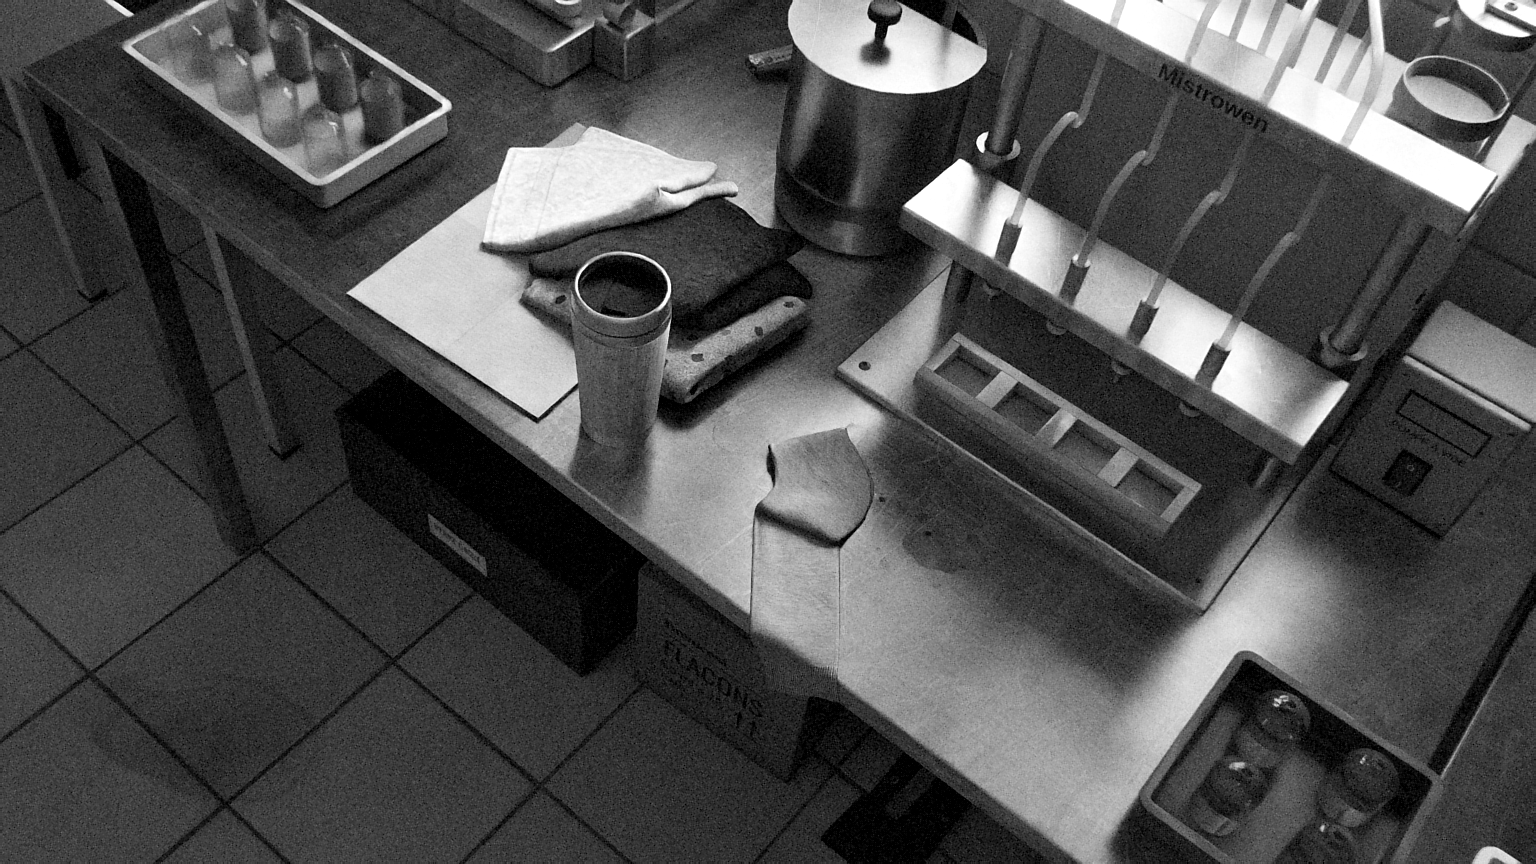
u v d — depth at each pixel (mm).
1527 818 1157
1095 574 1263
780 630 1193
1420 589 1288
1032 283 1211
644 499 1265
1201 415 1375
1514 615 1572
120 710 2055
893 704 1165
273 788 2005
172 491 2290
